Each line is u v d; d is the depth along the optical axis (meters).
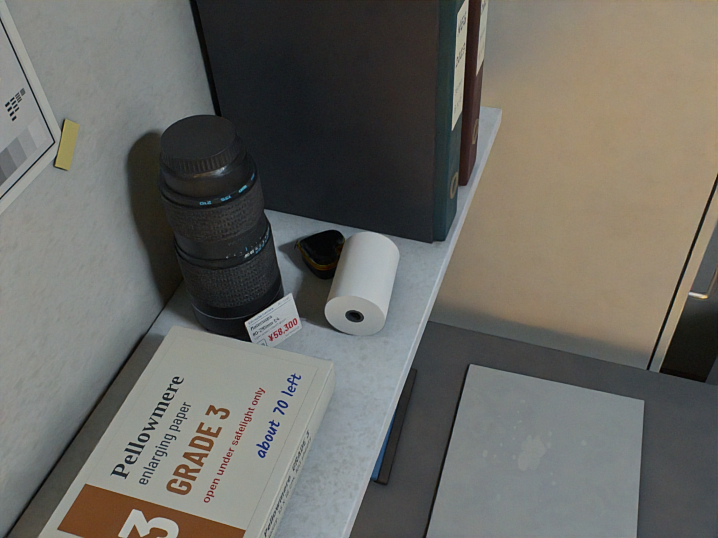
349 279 0.675
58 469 0.621
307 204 0.797
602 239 1.112
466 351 1.254
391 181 0.734
